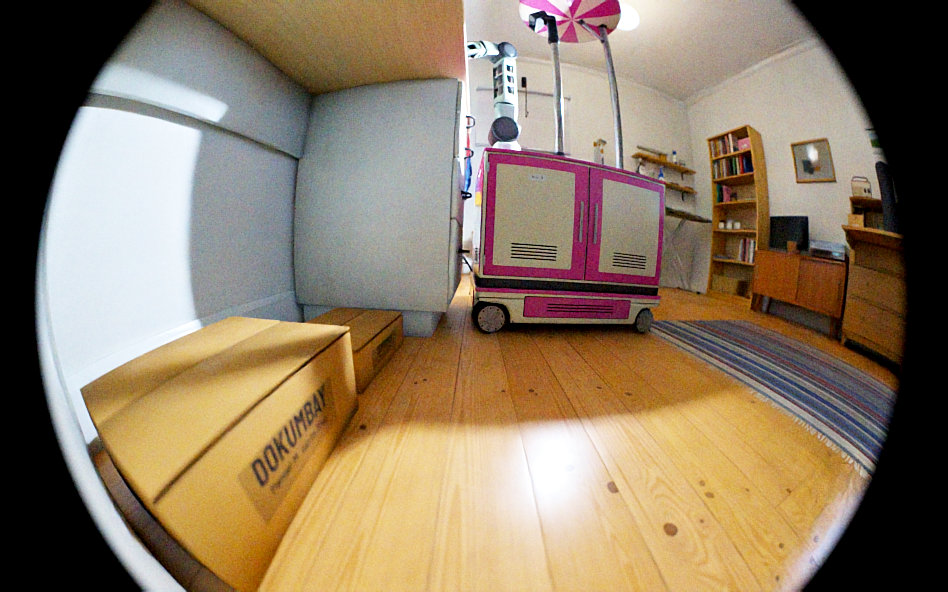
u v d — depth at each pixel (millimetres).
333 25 350
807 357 507
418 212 756
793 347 642
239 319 386
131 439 61
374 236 771
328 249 779
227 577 62
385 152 718
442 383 562
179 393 144
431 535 214
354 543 186
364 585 139
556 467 322
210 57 204
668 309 1456
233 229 508
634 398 490
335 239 773
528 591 146
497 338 869
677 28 1079
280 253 733
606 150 2556
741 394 424
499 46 883
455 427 415
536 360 701
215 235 446
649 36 1384
